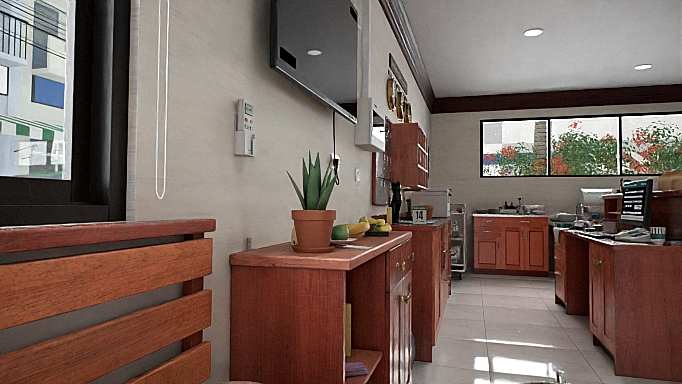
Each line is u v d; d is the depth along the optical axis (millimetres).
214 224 1046
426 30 4322
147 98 914
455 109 7042
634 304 2594
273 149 1494
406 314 2078
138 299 888
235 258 1208
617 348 2610
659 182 3134
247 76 1322
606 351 2995
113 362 761
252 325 1201
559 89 6491
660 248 2562
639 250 2596
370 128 2500
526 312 4131
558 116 6660
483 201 6896
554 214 6612
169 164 980
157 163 895
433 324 2810
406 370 2074
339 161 2111
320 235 1258
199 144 1088
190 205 1053
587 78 5917
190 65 1054
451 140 7060
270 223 1470
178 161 1010
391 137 3620
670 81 6030
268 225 1456
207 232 1120
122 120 875
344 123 2325
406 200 4427
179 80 1014
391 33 3689
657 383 2503
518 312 4128
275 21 1322
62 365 666
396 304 1827
